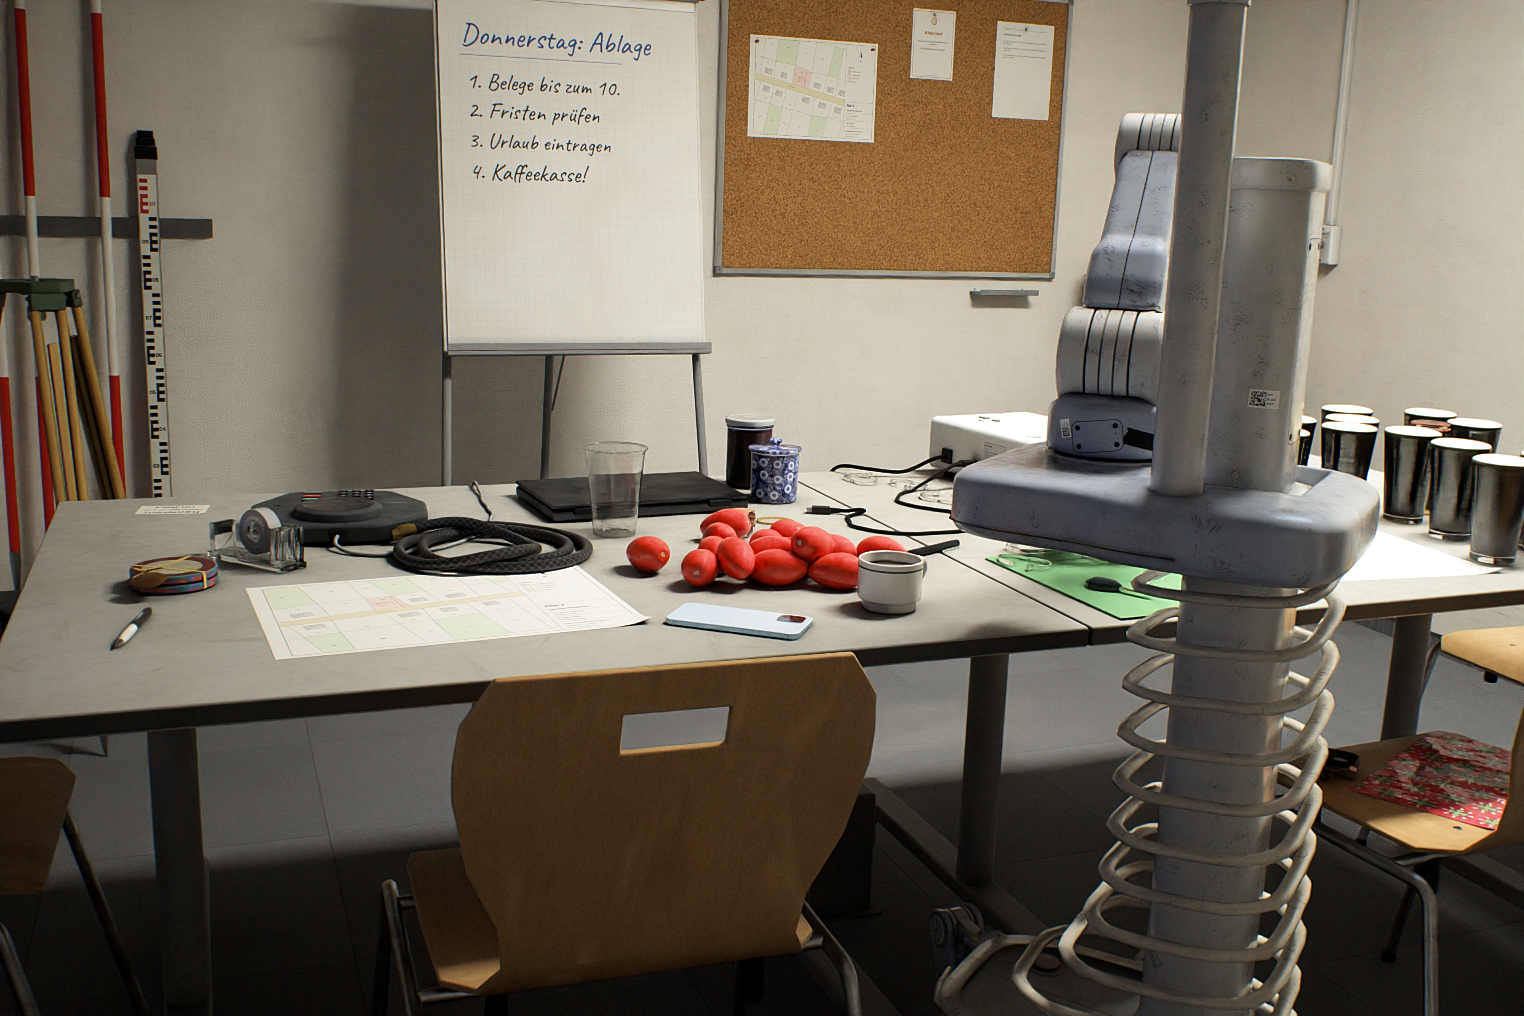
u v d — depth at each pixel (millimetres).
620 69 3811
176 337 3943
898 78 4521
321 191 4001
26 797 1836
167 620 1636
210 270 3940
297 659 1518
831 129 4476
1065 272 4899
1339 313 4519
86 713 1345
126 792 2954
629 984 2304
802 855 1432
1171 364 1399
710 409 4543
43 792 1860
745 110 4367
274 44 3880
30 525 3906
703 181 4385
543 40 3735
